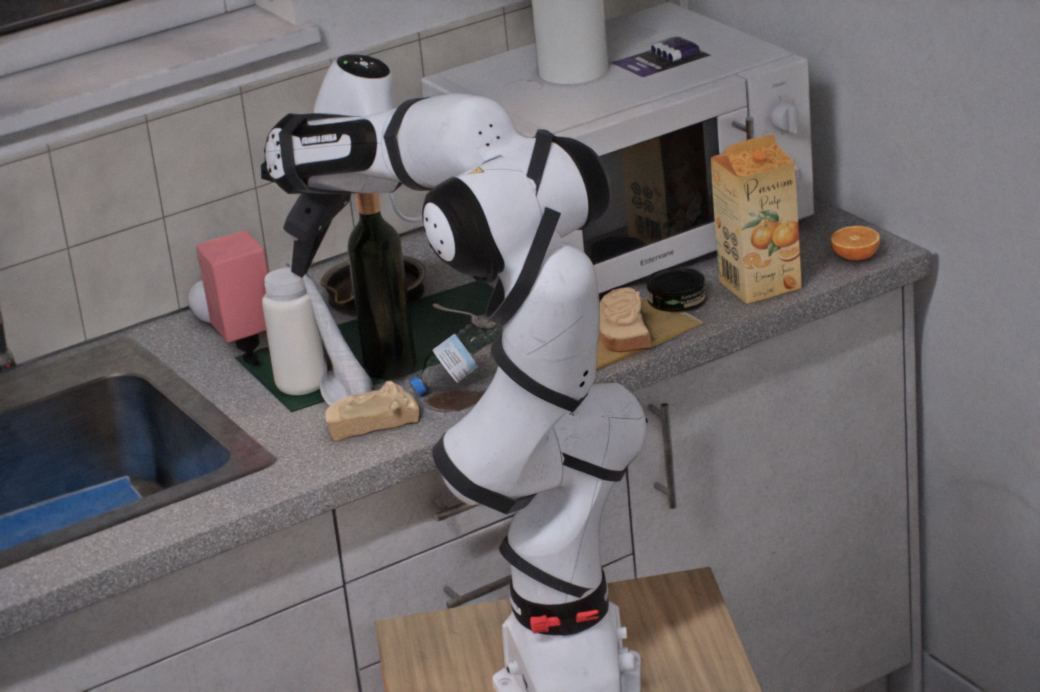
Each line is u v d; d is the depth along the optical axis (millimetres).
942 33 3465
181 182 3604
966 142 3498
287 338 3347
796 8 3747
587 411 2895
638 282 3617
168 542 3083
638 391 3462
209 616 3198
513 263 2712
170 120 3559
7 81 3525
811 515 3737
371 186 3067
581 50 3589
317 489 3170
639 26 3802
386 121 2870
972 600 3852
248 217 3686
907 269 3607
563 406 2800
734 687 3020
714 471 3595
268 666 3279
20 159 3453
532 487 2886
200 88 3577
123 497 3531
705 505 3610
